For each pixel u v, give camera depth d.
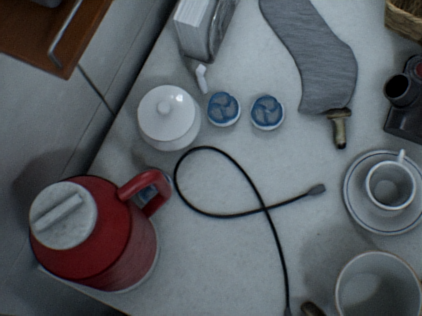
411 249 0.956
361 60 1.062
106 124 1.045
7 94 0.734
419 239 0.961
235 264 0.957
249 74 1.059
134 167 1.012
